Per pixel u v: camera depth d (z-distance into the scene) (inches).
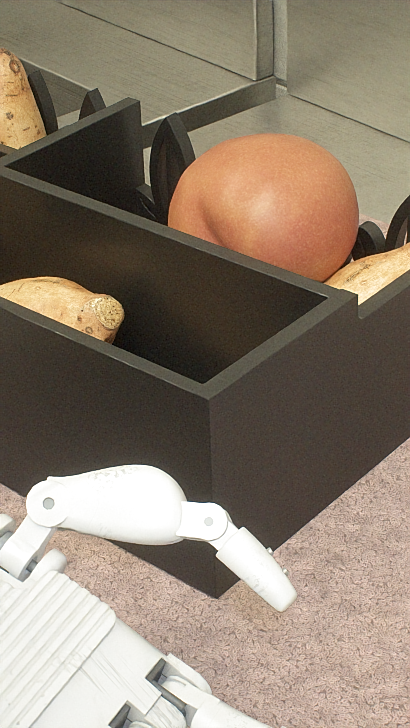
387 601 24.00
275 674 22.72
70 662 17.88
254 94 43.08
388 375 26.17
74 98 43.72
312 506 25.59
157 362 28.02
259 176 26.56
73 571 24.88
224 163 27.01
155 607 24.06
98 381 23.53
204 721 18.14
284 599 18.37
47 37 46.53
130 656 18.30
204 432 22.35
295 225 26.44
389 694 22.28
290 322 25.20
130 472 18.74
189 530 18.59
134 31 46.51
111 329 27.20
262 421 23.35
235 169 26.77
